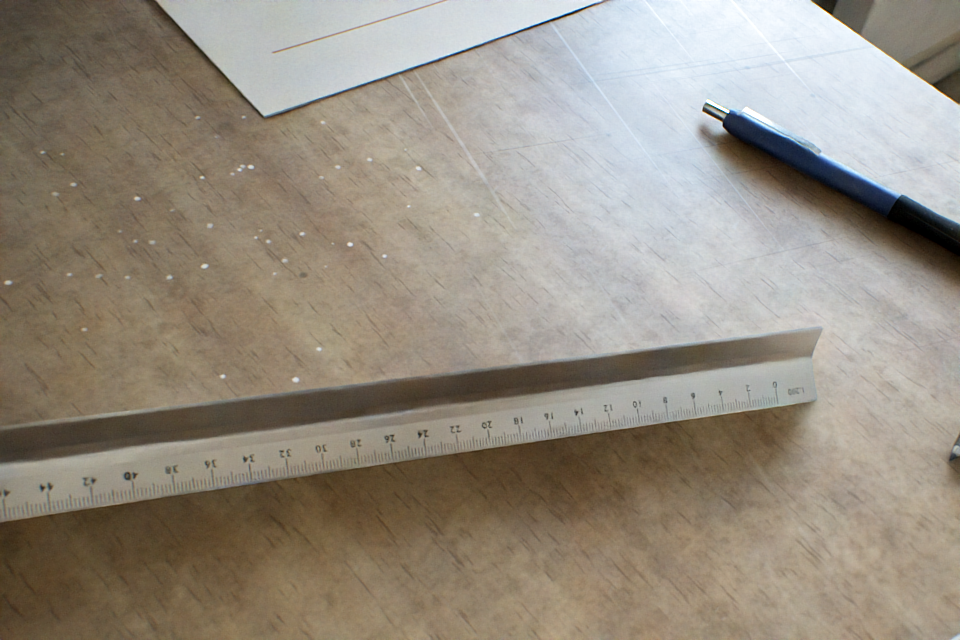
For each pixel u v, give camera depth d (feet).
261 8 1.490
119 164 1.282
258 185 1.298
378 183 1.332
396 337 1.192
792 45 1.644
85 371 1.106
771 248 1.371
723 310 1.293
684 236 1.361
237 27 1.458
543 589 1.034
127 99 1.348
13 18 1.400
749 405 1.204
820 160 1.440
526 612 1.017
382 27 1.510
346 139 1.370
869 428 1.217
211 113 1.358
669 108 1.511
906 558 1.119
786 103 1.557
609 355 1.123
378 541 1.038
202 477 1.043
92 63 1.376
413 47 1.496
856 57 1.649
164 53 1.409
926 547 1.132
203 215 1.255
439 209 1.322
